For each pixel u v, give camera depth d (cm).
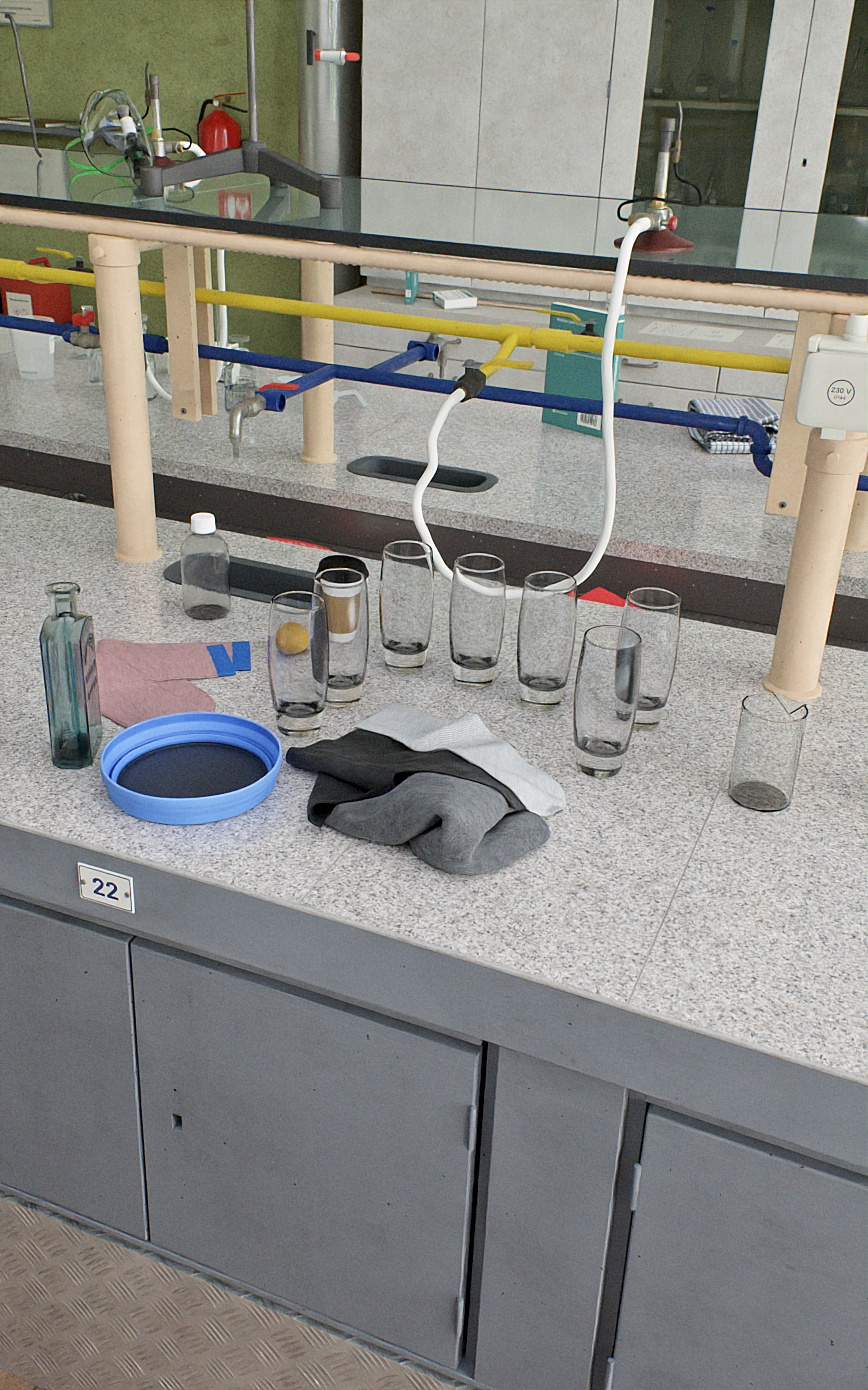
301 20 447.6
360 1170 127.0
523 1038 108.7
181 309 198.2
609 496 153.1
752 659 163.4
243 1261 140.1
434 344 209.2
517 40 414.4
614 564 204.6
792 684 153.4
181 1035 129.7
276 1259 137.7
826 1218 106.7
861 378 131.2
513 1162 118.4
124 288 169.4
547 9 407.4
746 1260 111.9
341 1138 126.3
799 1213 107.6
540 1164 117.1
